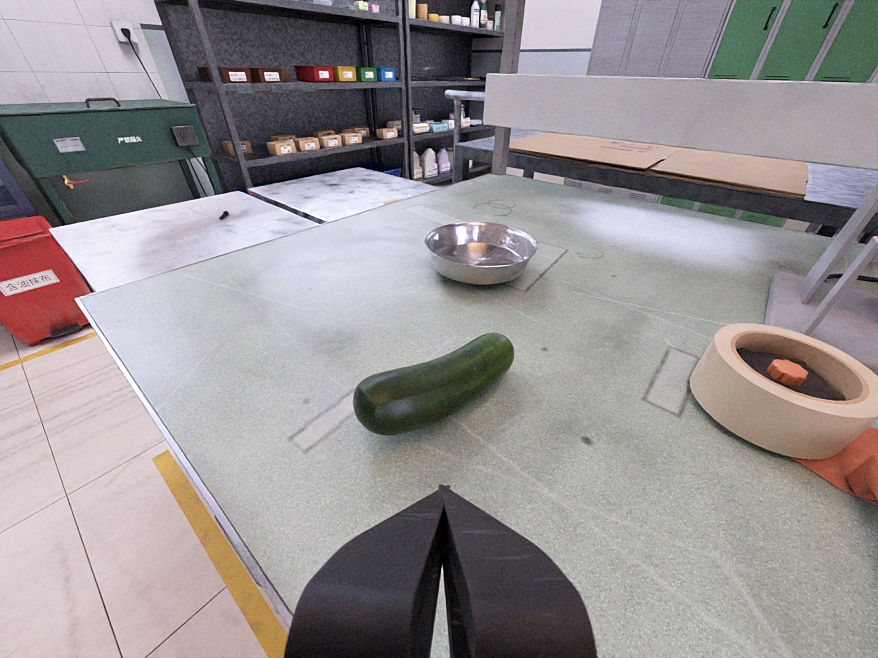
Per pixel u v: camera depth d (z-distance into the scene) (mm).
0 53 1673
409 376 246
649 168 822
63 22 1775
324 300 421
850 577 197
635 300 433
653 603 186
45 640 787
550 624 56
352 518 218
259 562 198
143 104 1824
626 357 346
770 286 453
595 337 371
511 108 787
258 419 278
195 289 437
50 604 839
